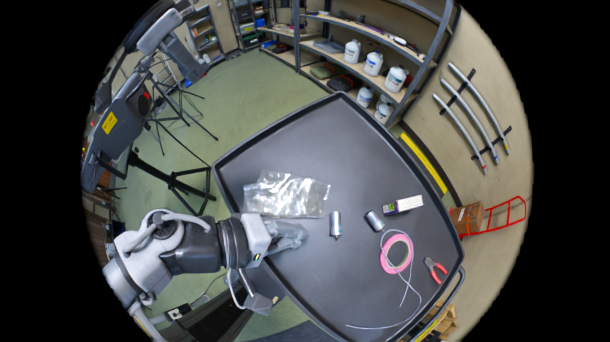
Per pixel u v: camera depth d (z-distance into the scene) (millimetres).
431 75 742
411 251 280
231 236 133
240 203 340
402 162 384
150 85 1329
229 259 123
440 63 583
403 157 382
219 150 1373
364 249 302
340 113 444
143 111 226
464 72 406
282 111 1548
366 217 312
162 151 1308
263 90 1703
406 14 440
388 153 394
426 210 329
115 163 1257
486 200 629
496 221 403
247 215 167
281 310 841
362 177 367
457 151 917
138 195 1132
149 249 56
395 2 366
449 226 291
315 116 437
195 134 1467
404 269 272
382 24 739
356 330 207
